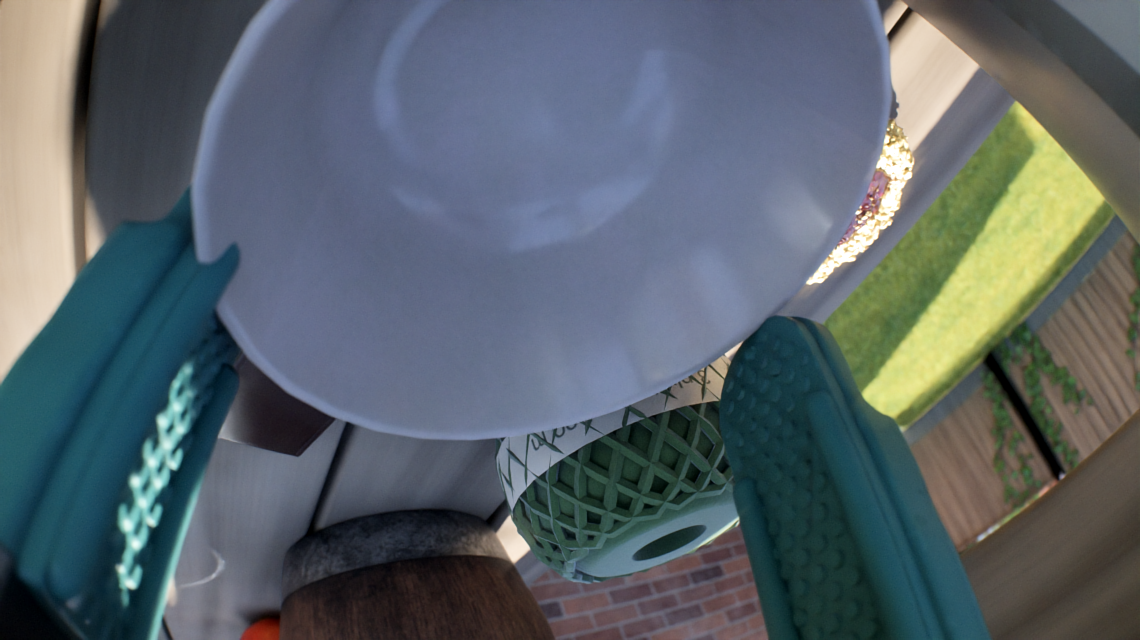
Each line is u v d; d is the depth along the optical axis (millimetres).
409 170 109
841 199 94
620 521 147
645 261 122
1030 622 151
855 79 77
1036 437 3288
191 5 76
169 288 55
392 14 83
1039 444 3259
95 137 84
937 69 142
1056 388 3227
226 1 79
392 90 96
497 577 237
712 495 149
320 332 89
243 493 194
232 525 210
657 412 150
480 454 223
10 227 86
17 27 59
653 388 117
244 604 284
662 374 117
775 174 103
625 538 151
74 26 67
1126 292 2779
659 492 148
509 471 168
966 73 146
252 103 56
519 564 347
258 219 72
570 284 124
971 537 3627
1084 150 62
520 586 248
